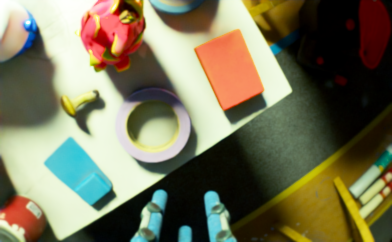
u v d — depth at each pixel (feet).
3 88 1.122
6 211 1.076
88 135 1.239
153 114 1.253
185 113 1.187
